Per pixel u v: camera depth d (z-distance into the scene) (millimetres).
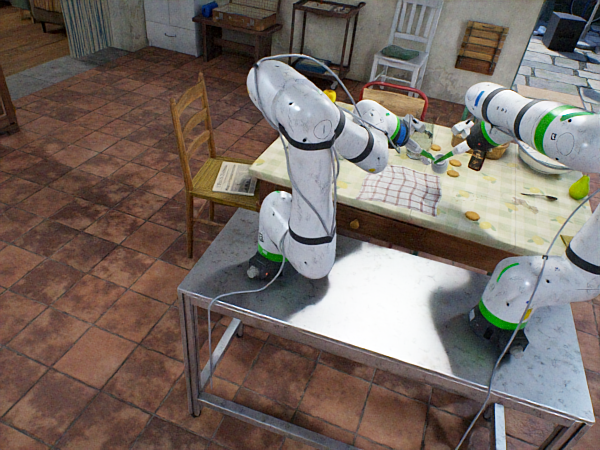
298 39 4900
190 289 1356
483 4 4109
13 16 5585
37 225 2593
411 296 1417
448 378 1206
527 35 4116
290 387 1923
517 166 2026
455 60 4449
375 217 1744
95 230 2599
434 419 1868
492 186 1867
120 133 3517
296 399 1882
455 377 1197
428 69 4585
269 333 2138
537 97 4974
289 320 1297
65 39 5096
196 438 1717
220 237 1556
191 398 1708
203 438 1721
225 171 2368
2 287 2213
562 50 6624
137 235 2598
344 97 4499
